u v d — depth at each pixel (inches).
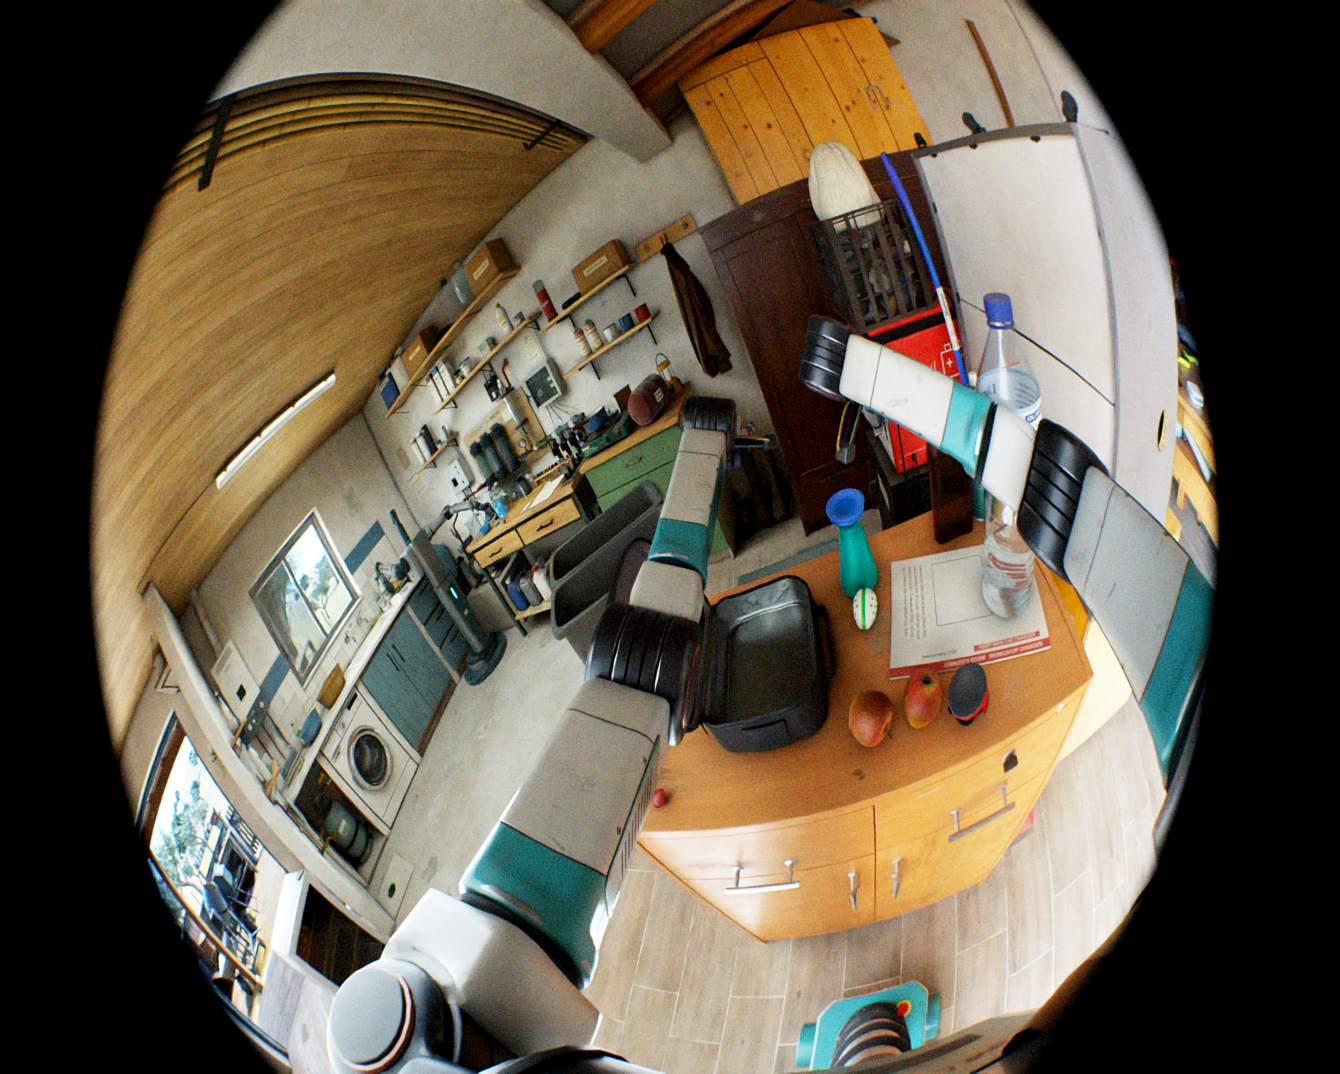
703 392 105.96
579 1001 5.09
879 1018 13.48
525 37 19.33
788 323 71.29
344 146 22.85
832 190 34.34
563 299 100.91
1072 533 6.08
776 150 54.30
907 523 26.41
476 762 97.35
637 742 10.32
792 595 27.80
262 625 78.11
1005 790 14.26
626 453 95.17
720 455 20.07
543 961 4.93
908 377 12.60
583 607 59.68
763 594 28.38
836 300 47.34
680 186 80.42
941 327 35.60
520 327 98.61
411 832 86.14
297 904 29.45
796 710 19.85
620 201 85.00
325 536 114.62
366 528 130.93
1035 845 21.22
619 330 102.53
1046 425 7.18
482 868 6.54
